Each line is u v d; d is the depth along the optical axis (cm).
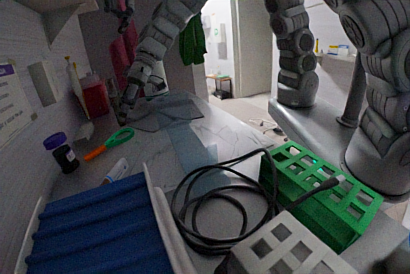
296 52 47.9
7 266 9.8
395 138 17.9
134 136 42.0
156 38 38.9
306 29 43.8
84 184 27.5
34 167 23.6
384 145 20.1
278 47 54.6
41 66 28.4
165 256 9.7
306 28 44.0
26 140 23.1
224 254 14.9
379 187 21.2
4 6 16.8
